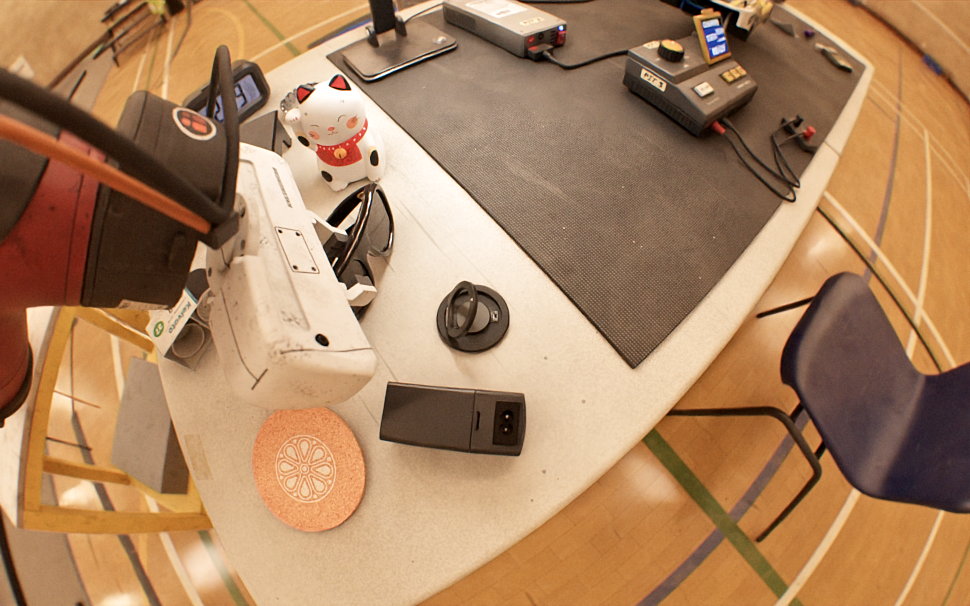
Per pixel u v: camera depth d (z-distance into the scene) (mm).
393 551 218
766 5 443
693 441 879
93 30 4913
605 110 410
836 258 1110
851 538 615
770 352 972
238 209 179
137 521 426
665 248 317
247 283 151
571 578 737
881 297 1007
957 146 1660
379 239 310
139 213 104
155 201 90
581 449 249
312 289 196
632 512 808
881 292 1017
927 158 1473
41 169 64
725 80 372
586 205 343
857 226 1179
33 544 551
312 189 378
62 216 76
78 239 85
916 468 301
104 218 94
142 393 682
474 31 505
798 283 1074
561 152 377
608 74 449
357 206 362
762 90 448
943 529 445
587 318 295
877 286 1032
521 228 333
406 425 224
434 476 245
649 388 265
